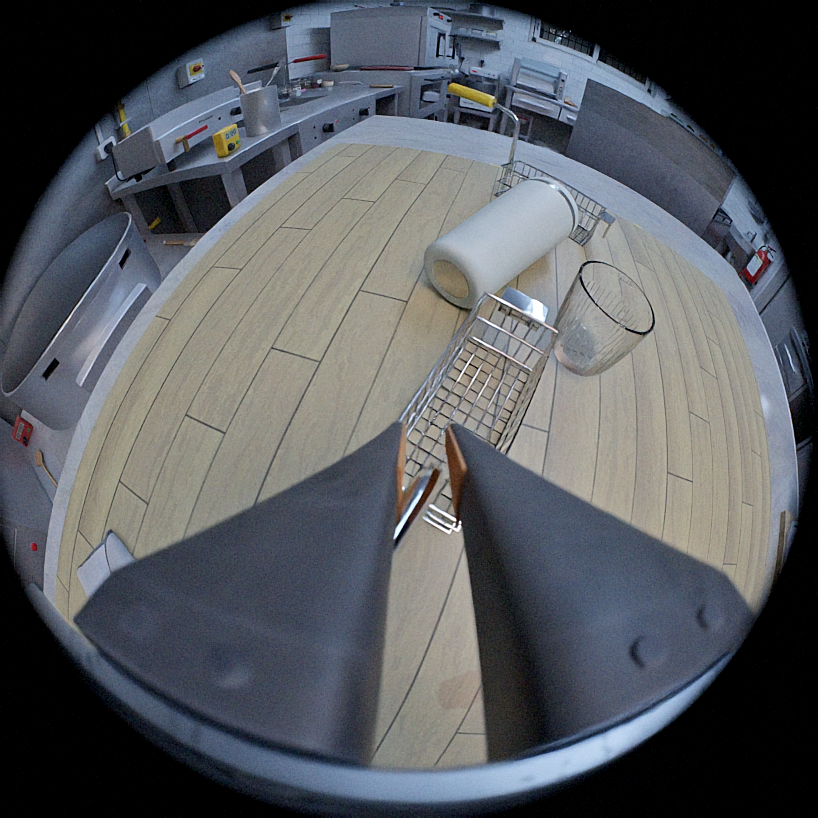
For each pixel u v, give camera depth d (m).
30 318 0.291
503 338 0.291
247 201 0.403
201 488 0.224
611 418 0.261
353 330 0.289
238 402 0.257
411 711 0.158
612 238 0.400
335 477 0.062
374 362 0.276
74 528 0.189
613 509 0.226
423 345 0.284
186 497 0.220
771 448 0.250
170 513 0.213
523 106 1.610
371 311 0.299
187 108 0.408
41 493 0.373
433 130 0.574
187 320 0.295
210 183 0.891
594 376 0.279
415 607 0.197
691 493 0.228
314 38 0.835
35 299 0.306
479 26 1.097
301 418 0.253
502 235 0.247
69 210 0.437
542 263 0.345
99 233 0.408
